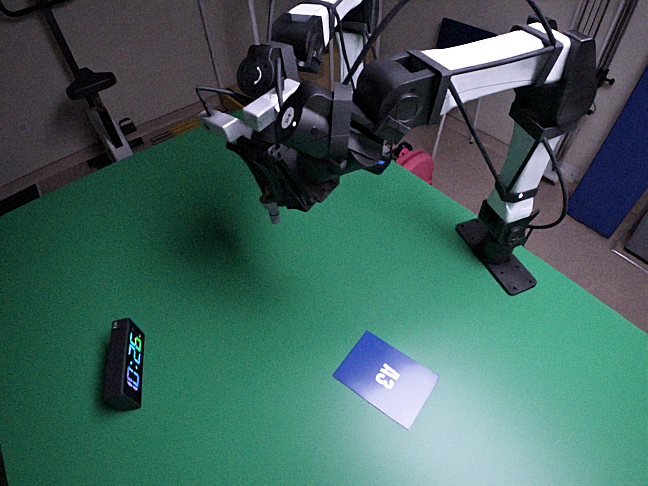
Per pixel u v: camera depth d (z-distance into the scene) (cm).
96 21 210.5
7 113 206.3
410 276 73.1
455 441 52.7
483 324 65.4
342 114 36.4
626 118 157.6
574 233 193.2
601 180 177.9
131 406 55.6
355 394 58.1
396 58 39.0
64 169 248.7
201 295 71.6
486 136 245.5
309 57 51.7
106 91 239.1
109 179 97.7
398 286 71.6
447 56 38.0
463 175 228.1
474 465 50.4
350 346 63.6
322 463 51.5
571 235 192.3
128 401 54.0
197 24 252.1
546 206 207.7
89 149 253.7
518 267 72.5
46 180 241.6
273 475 50.5
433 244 78.4
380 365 61.0
